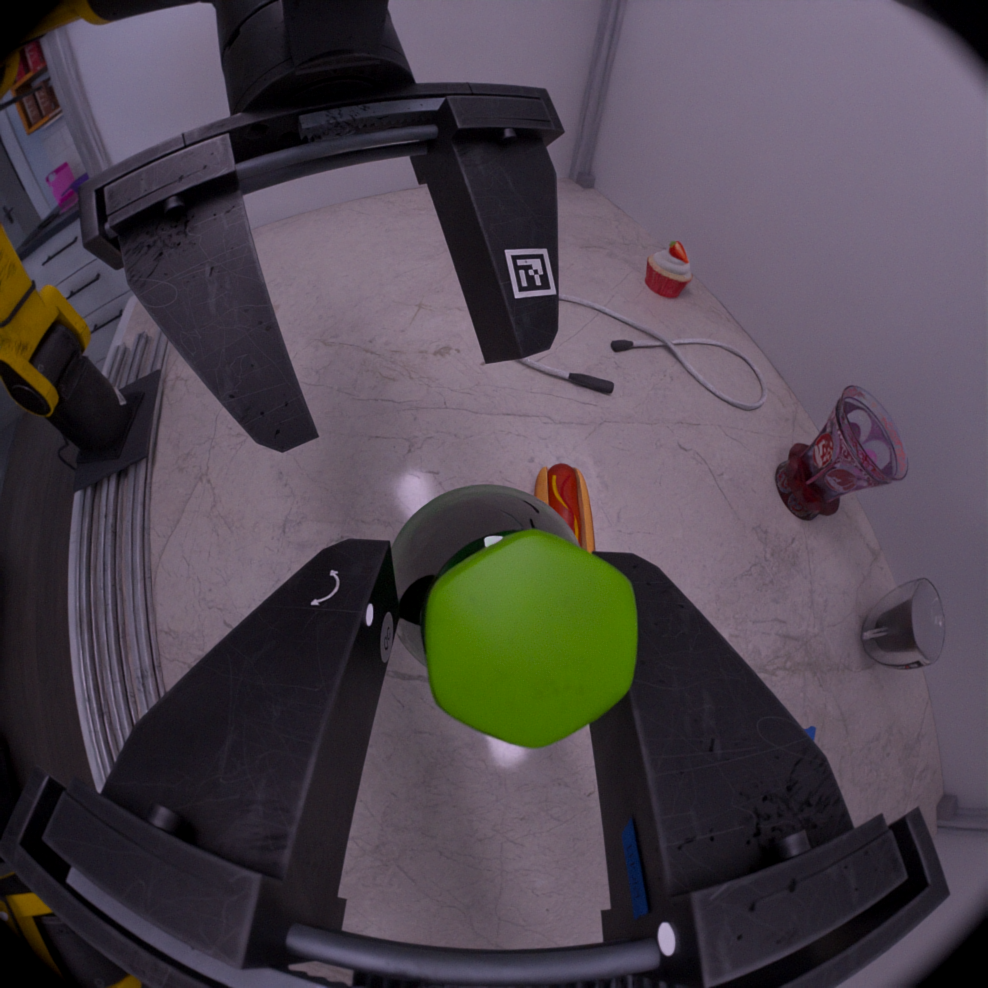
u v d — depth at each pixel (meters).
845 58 0.119
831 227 0.278
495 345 0.120
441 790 0.236
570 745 0.256
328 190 0.536
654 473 0.361
